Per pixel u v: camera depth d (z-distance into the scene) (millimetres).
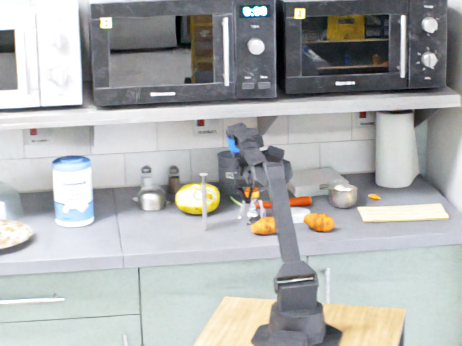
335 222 3251
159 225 3237
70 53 3087
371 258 3183
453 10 3385
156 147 3582
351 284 3192
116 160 3570
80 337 3092
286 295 2703
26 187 3541
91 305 3074
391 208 3341
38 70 3113
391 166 3542
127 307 3094
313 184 3491
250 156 2974
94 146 3547
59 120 3092
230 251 3062
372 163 3722
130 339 3119
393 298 3226
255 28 3129
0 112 3116
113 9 3048
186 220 3278
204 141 3605
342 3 3185
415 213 3300
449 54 3447
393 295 3224
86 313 3078
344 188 3406
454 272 3240
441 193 3600
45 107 3167
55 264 2986
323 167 3696
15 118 3069
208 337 2772
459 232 3167
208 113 3160
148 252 3028
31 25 3049
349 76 3242
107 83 3096
